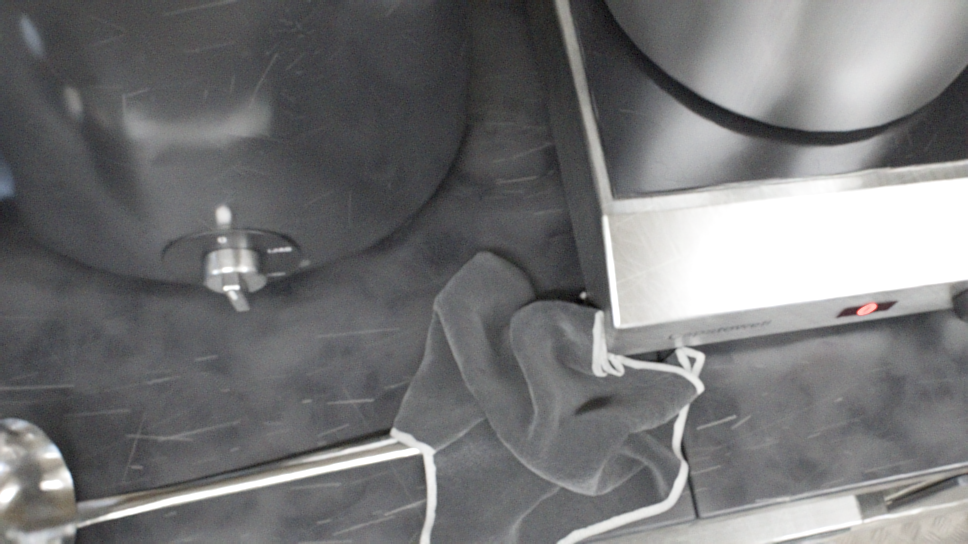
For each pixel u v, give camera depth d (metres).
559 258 0.597
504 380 0.530
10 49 0.325
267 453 0.514
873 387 0.611
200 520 0.494
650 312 0.516
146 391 0.513
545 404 0.506
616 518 0.540
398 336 0.555
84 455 0.494
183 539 0.489
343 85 0.402
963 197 0.570
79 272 0.529
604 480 0.535
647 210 0.513
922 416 0.611
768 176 0.534
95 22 0.318
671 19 0.500
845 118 0.534
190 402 0.516
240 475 0.500
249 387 0.525
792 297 0.541
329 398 0.533
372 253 0.571
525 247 0.595
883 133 0.564
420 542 0.514
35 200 0.435
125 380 0.513
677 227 0.518
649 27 0.518
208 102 0.371
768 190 0.536
